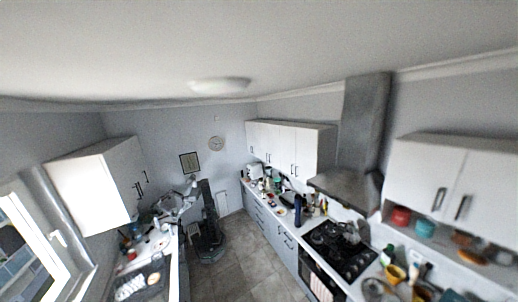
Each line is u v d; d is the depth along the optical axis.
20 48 0.333
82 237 1.266
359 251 1.508
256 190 2.754
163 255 1.533
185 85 0.976
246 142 3.226
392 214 1.155
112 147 1.444
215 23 0.297
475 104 0.854
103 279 1.378
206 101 2.604
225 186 3.221
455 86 0.901
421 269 1.236
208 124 2.751
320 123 1.819
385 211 1.169
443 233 1.028
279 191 2.619
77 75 0.567
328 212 2.002
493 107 0.808
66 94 0.952
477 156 0.695
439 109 0.974
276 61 0.596
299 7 0.268
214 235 2.415
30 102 1.036
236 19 0.289
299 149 1.771
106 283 1.403
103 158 1.220
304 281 1.806
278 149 2.171
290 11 0.278
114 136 2.147
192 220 3.029
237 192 3.409
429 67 0.938
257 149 2.804
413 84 1.054
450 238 0.984
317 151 1.548
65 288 1.090
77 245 1.224
